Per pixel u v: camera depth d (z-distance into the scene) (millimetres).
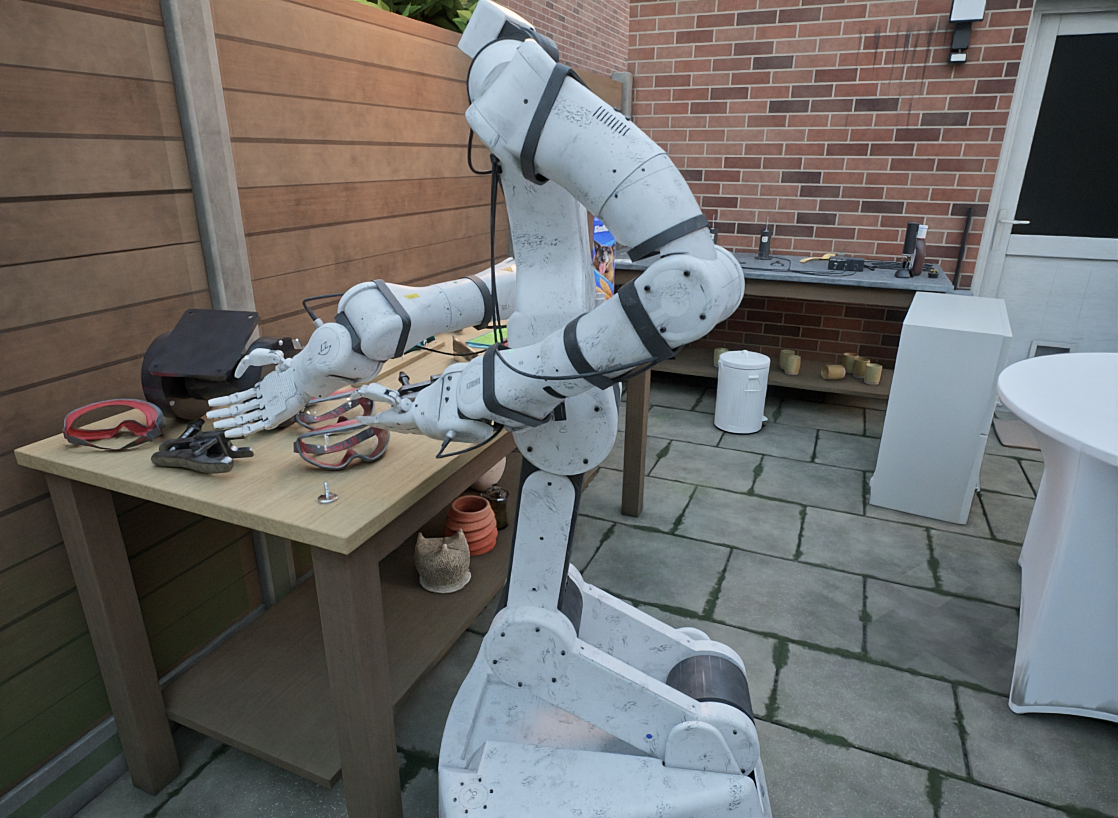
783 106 3813
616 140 658
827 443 3401
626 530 2599
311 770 1362
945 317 2649
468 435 909
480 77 698
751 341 4302
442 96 2354
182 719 1491
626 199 659
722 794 1103
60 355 1313
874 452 3302
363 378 1058
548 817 1063
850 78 3646
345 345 987
